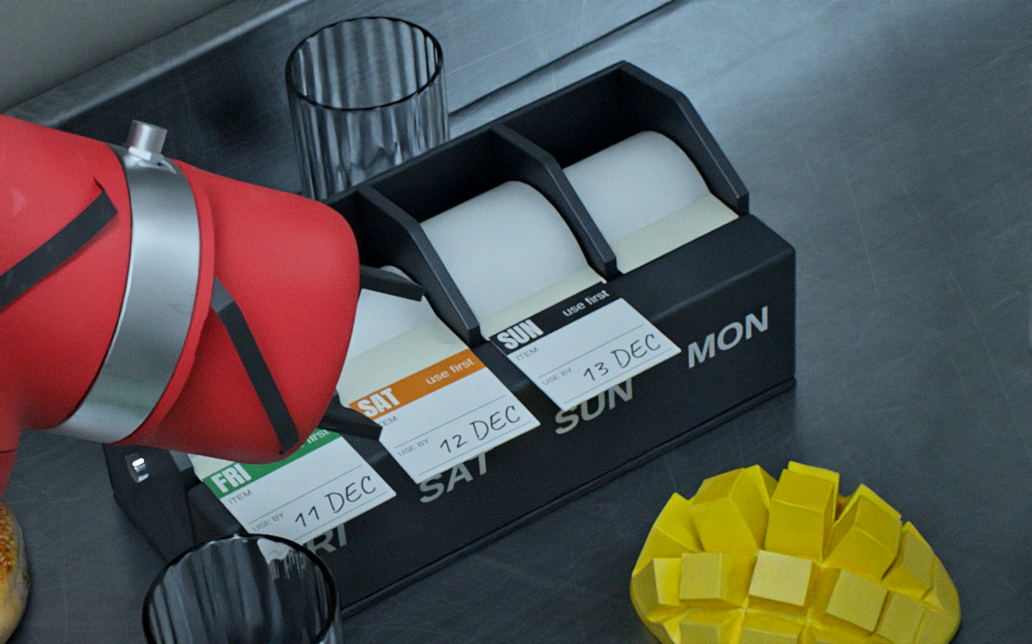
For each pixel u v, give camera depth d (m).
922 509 1.037
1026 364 1.087
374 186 1.074
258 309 0.719
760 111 1.229
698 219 1.068
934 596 0.982
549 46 1.266
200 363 0.715
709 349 1.055
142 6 1.158
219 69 1.164
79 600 1.061
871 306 1.124
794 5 1.284
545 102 1.097
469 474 1.024
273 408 0.725
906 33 1.257
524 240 1.053
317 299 0.727
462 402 1.009
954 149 1.191
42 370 0.687
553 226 1.057
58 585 1.069
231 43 1.160
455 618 1.028
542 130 1.104
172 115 1.163
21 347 0.681
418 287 0.755
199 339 0.712
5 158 0.679
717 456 1.073
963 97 1.217
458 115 1.257
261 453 0.742
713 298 1.040
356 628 1.031
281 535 0.970
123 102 1.144
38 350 0.683
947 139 1.197
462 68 1.243
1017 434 1.060
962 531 1.027
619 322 1.029
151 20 1.164
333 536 1.005
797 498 0.984
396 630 1.028
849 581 0.969
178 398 0.717
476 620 1.026
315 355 0.729
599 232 1.049
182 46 1.154
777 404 1.089
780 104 1.231
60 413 0.702
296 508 0.979
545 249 1.052
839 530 0.994
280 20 1.168
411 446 0.995
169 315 0.694
